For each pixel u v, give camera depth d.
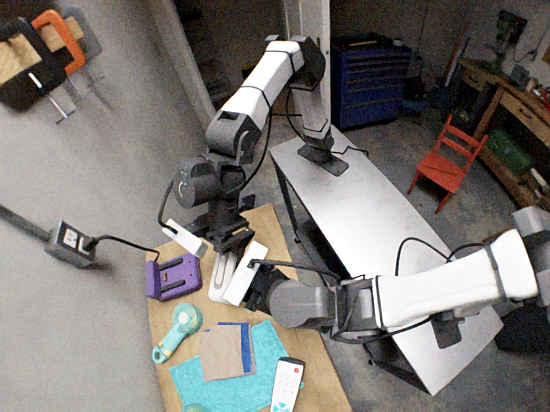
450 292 0.195
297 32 1.170
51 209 0.259
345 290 0.311
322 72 0.418
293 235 1.586
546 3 0.797
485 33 1.490
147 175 0.719
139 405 0.310
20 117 0.177
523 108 1.176
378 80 1.628
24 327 0.147
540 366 1.018
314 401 0.404
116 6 0.468
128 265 0.488
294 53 0.310
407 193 1.746
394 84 1.697
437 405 1.007
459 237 1.550
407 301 0.228
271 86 0.326
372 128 2.171
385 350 1.013
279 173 0.910
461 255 1.478
